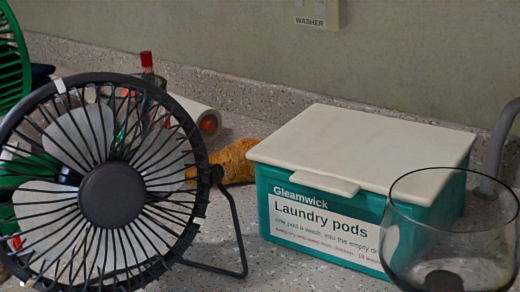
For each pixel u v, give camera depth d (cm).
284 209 60.0
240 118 92.9
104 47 110.0
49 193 48.4
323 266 59.4
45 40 119.6
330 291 56.1
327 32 80.4
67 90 47.8
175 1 95.7
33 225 47.4
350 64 80.1
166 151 51.7
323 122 64.9
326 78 83.4
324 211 57.2
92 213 47.0
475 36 68.4
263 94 89.3
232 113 94.8
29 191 44.4
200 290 57.1
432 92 74.4
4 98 60.2
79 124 48.1
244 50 90.7
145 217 50.8
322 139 61.2
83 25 113.0
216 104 96.4
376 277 57.1
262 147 60.3
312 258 60.7
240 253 57.3
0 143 45.7
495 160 67.6
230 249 62.7
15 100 61.8
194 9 93.8
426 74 73.9
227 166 72.8
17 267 45.8
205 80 95.8
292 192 58.5
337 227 57.1
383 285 56.4
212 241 64.2
